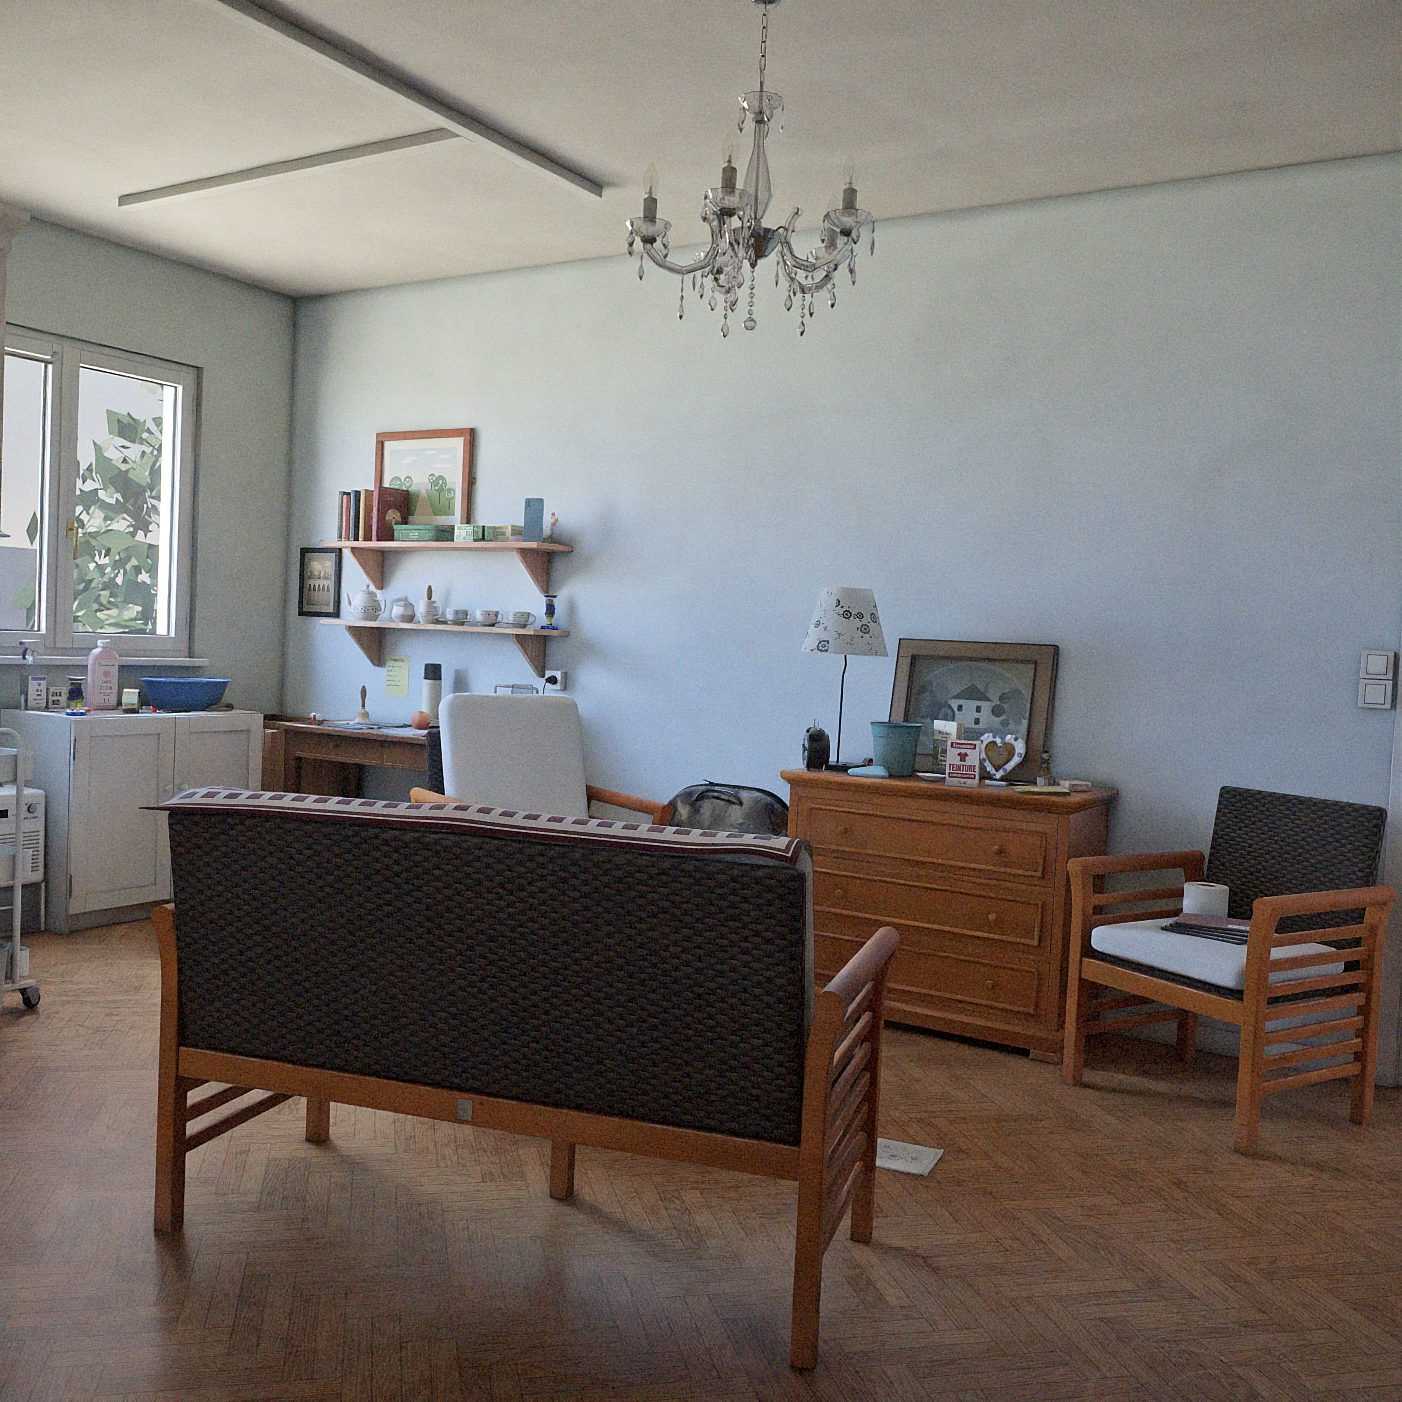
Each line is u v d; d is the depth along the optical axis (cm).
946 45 314.0
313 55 327.8
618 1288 234.3
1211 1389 210.8
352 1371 204.4
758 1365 211.5
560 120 371.2
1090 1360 217.7
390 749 510.1
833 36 312.1
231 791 241.3
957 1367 213.7
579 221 461.5
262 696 590.1
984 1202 278.2
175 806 237.1
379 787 568.8
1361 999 334.6
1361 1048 335.9
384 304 564.0
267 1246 243.8
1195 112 345.5
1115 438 405.9
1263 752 385.0
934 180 404.7
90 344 514.3
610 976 216.3
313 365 586.8
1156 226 398.9
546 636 520.9
